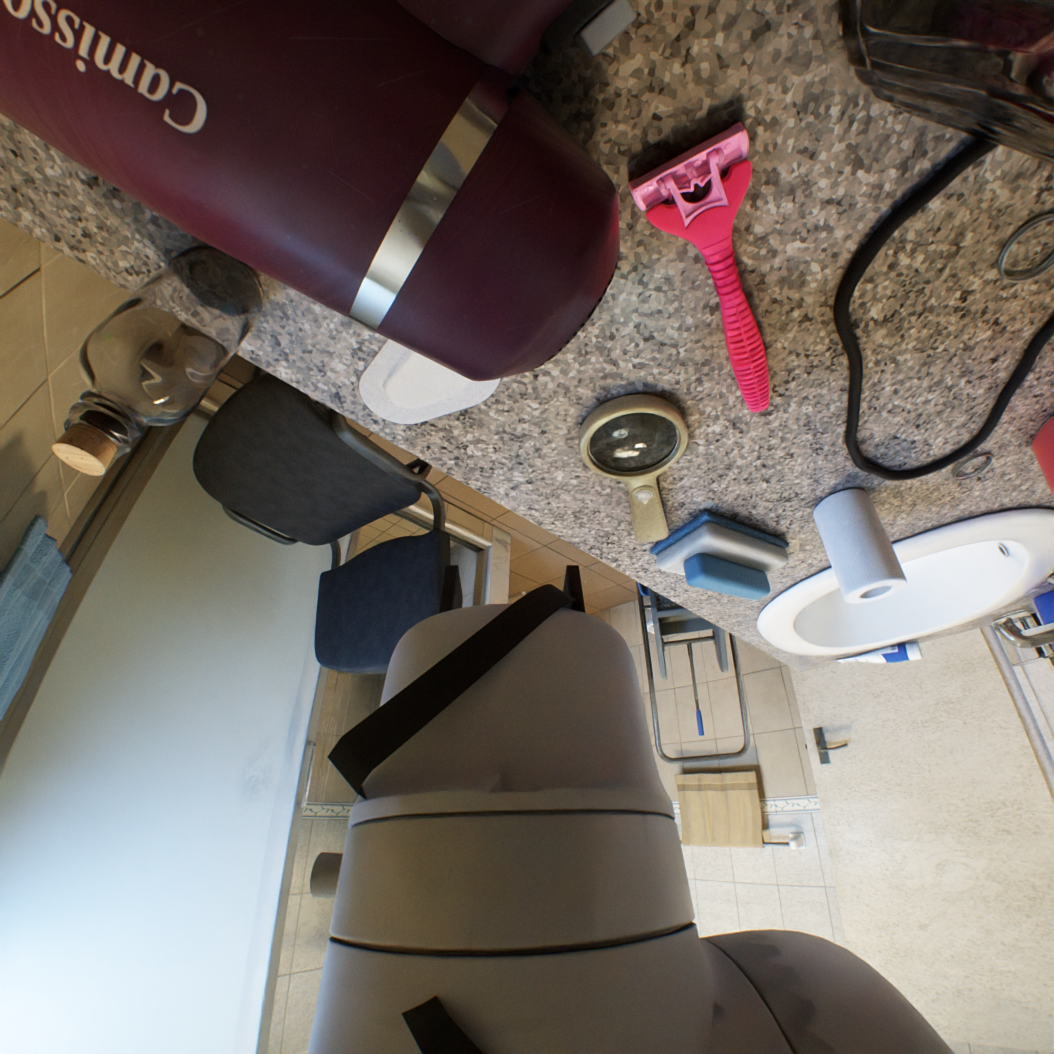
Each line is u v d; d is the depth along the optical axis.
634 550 0.355
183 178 0.064
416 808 0.065
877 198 0.124
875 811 1.281
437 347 0.106
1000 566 0.466
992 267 0.139
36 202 0.113
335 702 1.861
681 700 2.199
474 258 0.084
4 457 0.411
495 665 0.097
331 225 0.074
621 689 0.102
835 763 1.452
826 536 0.284
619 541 0.342
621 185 0.129
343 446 0.749
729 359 0.191
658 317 0.174
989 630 1.260
